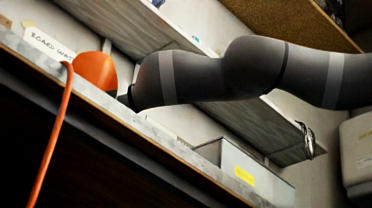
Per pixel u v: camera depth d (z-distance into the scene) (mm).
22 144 1136
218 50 2483
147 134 1085
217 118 2289
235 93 1521
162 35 1947
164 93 1478
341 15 2811
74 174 1211
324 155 2854
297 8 2598
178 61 1474
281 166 2521
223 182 1203
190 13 2421
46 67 963
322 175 2776
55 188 1267
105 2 1854
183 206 1278
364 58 1445
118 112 1049
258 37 1437
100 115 1034
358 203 2685
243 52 1422
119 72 1998
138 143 1094
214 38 2491
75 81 999
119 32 1956
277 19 2661
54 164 1186
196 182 1189
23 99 964
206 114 2277
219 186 1193
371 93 1416
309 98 1463
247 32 2706
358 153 2718
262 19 2670
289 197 1830
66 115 1008
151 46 1995
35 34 1781
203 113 2265
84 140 1046
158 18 1887
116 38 1981
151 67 1475
